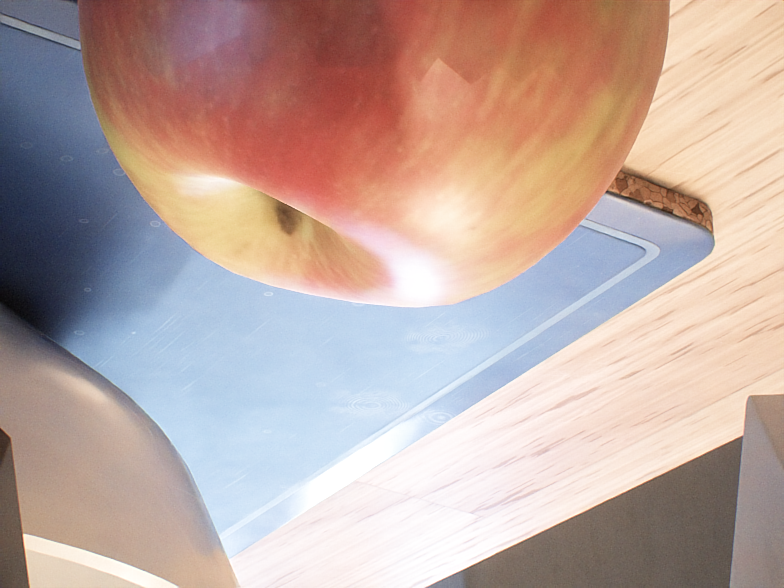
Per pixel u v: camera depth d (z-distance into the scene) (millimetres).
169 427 409
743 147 330
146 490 319
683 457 439
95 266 351
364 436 413
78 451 311
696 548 1905
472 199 217
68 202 332
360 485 451
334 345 377
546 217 227
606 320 370
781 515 133
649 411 418
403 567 496
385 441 416
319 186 216
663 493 1912
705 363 399
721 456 1977
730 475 1972
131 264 350
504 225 223
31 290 358
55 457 306
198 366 385
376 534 477
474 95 211
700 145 329
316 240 239
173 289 358
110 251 346
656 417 421
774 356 396
